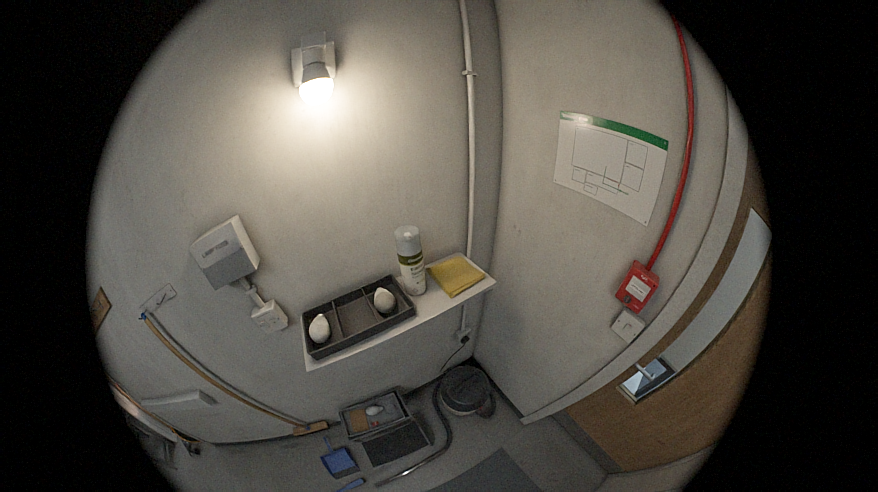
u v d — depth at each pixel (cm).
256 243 36.1
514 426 103.1
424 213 57.7
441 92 40.1
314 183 38.0
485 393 101.8
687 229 16.3
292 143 30.8
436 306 54.0
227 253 28.6
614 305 39.8
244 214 31.5
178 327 25.3
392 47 28.0
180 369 26.4
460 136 49.8
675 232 19.6
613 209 34.2
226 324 37.8
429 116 42.7
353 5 16.5
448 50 33.2
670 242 21.4
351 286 57.3
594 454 58.8
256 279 39.6
